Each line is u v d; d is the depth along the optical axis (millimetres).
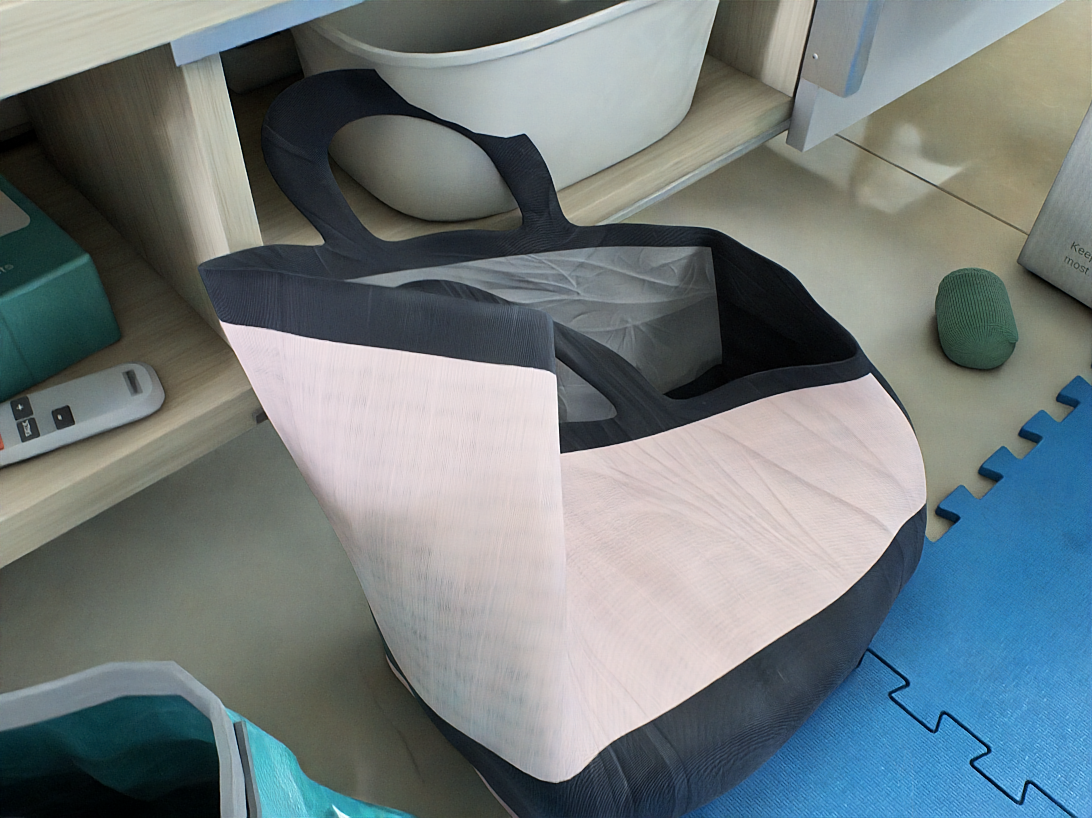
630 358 702
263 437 799
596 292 681
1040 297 936
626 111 661
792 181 1054
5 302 503
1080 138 849
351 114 561
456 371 445
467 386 446
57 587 702
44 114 631
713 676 543
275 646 675
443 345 445
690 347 732
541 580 447
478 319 448
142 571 713
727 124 736
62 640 675
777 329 707
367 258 562
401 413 441
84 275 528
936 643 676
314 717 642
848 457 617
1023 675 661
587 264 671
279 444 795
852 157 1086
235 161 458
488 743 481
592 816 488
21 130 711
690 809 543
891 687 653
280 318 448
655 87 666
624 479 605
